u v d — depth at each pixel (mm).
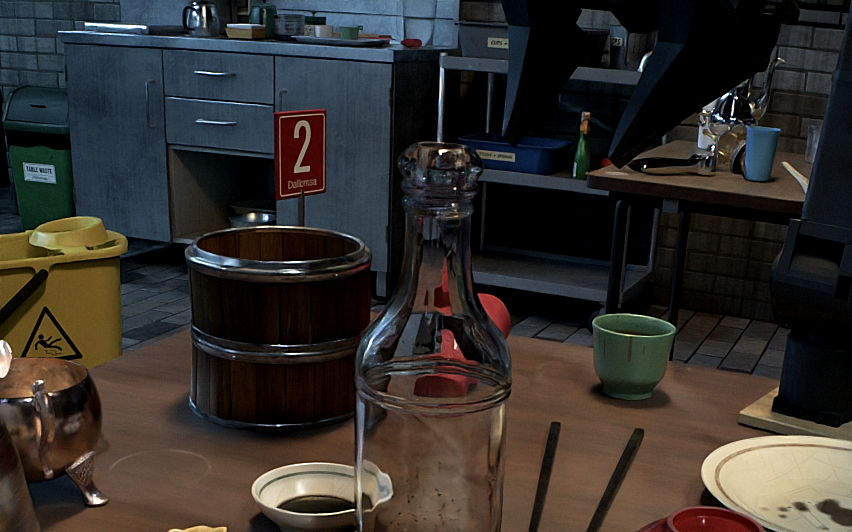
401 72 3666
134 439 749
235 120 3876
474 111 4214
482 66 3530
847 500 716
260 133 3861
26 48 4818
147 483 685
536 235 4312
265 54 3764
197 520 642
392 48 3680
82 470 641
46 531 618
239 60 3783
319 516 607
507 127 548
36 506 646
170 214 4134
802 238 787
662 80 490
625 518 680
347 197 3835
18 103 4467
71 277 2666
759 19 479
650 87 492
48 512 640
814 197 772
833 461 755
